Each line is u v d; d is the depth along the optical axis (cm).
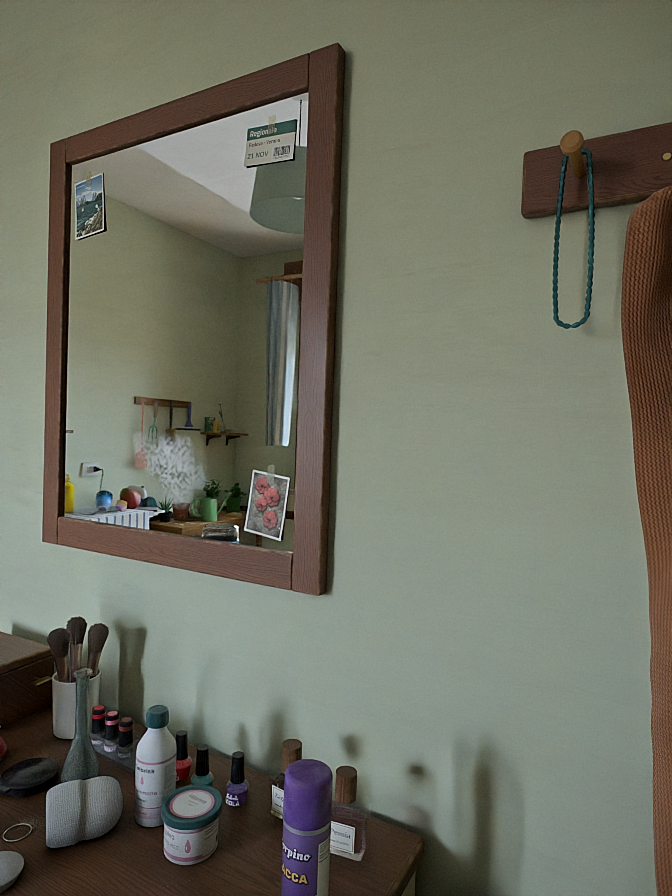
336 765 77.5
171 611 92.3
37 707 96.1
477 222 67.5
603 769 61.3
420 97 70.8
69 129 103.8
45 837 67.1
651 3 58.5
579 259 62.0
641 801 59.5
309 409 76.5
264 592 83.2
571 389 62.5
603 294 60.9
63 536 102.2
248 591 84.6
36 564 109.7
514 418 65.6
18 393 112.1
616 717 60.6
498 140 66.2
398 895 62.3
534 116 64.2
